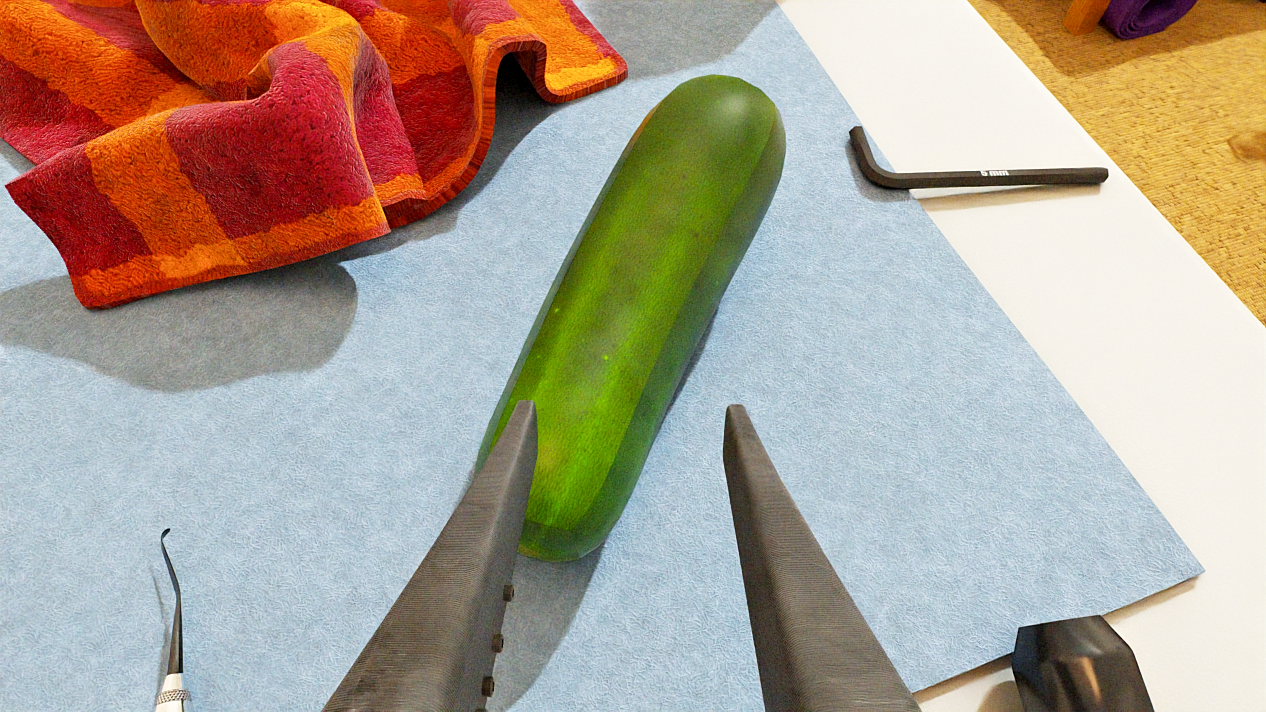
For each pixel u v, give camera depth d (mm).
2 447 230
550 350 200
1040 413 240
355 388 241
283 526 219
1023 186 293
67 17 290
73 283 252
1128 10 1428
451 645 95
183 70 280
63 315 254
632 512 222
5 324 252
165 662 200
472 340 251
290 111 223
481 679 104
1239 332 260
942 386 244
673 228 214
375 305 257
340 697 87
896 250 272
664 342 207
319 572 212
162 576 211
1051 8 1542
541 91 295
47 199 242
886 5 347
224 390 240
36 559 213
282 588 210
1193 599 215
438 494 224
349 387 242
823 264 268
